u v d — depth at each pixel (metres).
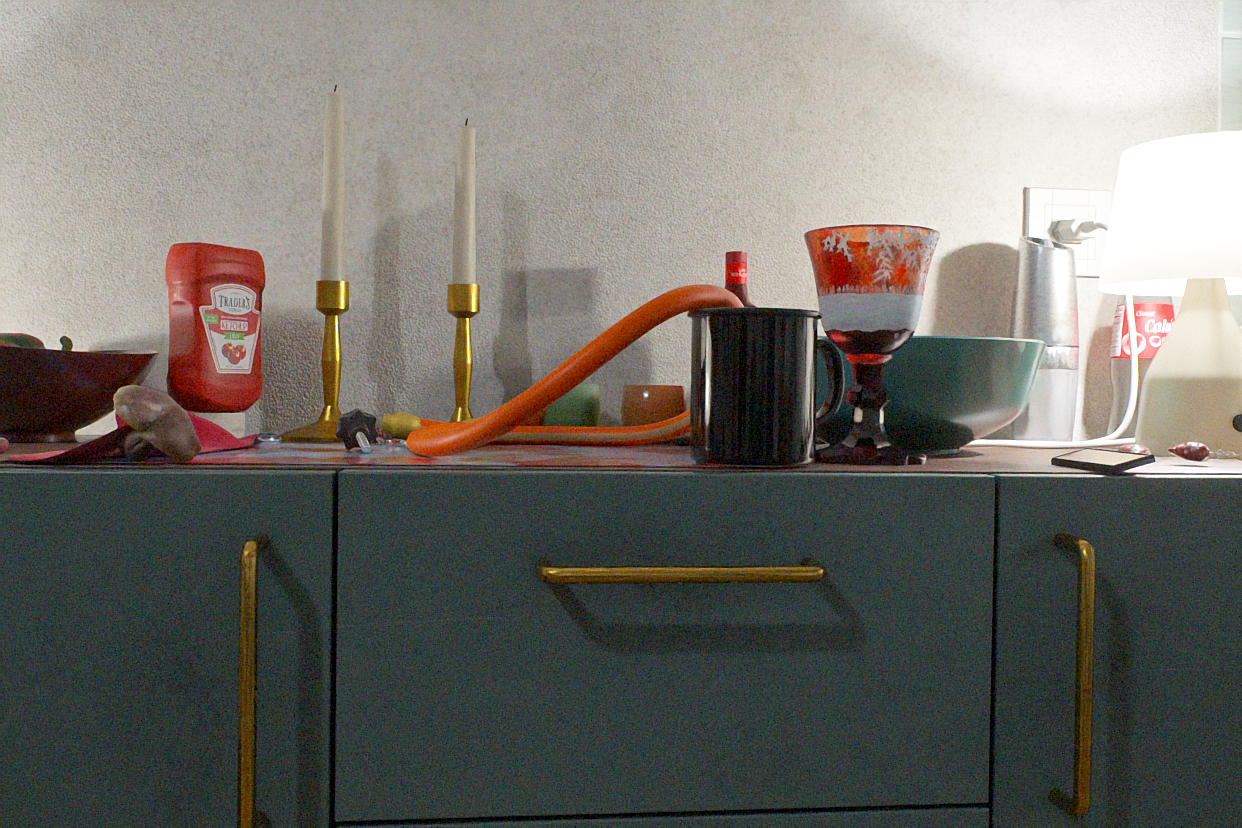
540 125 1.075
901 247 0.747
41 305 1.026
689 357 1.096
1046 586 0.700
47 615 0.631
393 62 1.058
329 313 0.989
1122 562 0.705
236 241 1.045
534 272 1.077
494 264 1.073
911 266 0.754
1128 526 0.705
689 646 0.674
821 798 0.685
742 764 0.679
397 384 1.064
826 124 1.108
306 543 0.647
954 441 0.896
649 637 0.671
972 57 1.124
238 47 1.042
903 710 0.690
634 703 0.671
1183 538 0.710
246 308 0.970
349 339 1.058
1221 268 0.881
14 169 1.021
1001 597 0.696
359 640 0.651
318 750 0.650
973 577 0.694
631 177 1.086
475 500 0.658
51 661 0.632
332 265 0.987
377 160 1.058
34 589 0.630
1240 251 0.879
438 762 0.658
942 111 1.121
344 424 0.815
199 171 1.040
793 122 1.104
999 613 0.697
